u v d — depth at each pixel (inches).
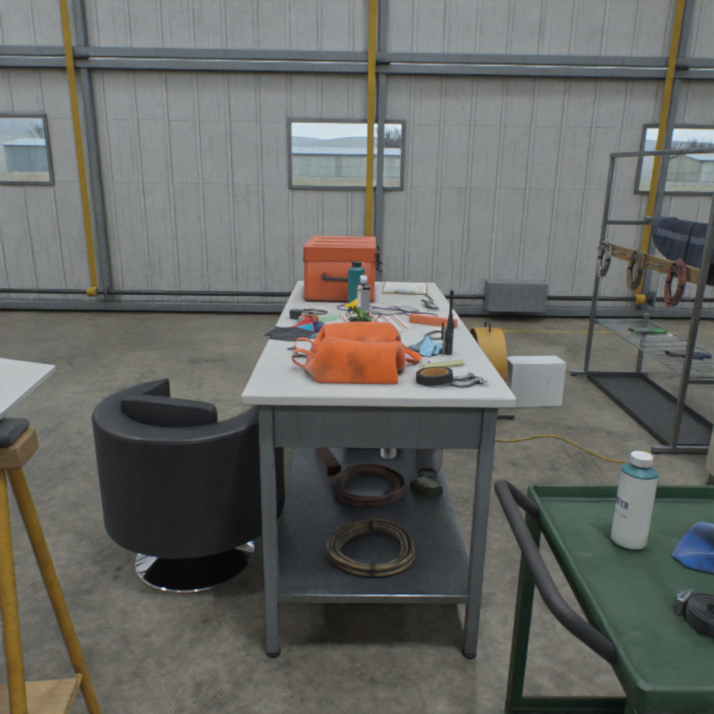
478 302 263.82
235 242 255.62
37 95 238.72
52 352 204.28
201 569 93.36
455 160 246.96
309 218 253.06
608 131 244.27
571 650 80.54
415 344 86.81
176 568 93.38
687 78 236.99
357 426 69.85
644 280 258.92
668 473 128.52
